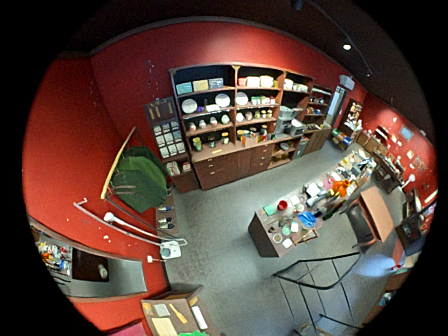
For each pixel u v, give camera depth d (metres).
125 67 0.678
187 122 1.552
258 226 1.187
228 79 1.293
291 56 1.204
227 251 1.522
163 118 1.354
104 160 0.835
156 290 0.757
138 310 0.335
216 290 1.089
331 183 1.305
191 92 1.124
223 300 0.977
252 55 1.122
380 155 2.074
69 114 0.311
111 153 0.980
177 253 1.359
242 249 1.539
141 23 0.355
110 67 0.565
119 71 0.668
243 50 1.044
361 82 1.733
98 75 0.528
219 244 1.599
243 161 2.048
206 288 1.104
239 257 1.452
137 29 0.404
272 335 0.458
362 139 3.410
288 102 1.884
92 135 0.652
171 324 0.343
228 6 0.413
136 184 0.919
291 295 0.927
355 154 1.676
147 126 1.334
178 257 1.410
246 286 1.129
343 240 1.341
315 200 1.109
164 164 1.590
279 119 1.779
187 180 1.996
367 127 3.122
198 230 1.751
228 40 0.899
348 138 2.989
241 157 1.954
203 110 1.371
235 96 1.292
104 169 0.817
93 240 0.409
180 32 0.663
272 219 1.061
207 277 1.228
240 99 1.450
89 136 0.608
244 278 1.219
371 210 0.962
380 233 0.660
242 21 0.695
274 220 1.052
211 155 1.724
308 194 1.226
